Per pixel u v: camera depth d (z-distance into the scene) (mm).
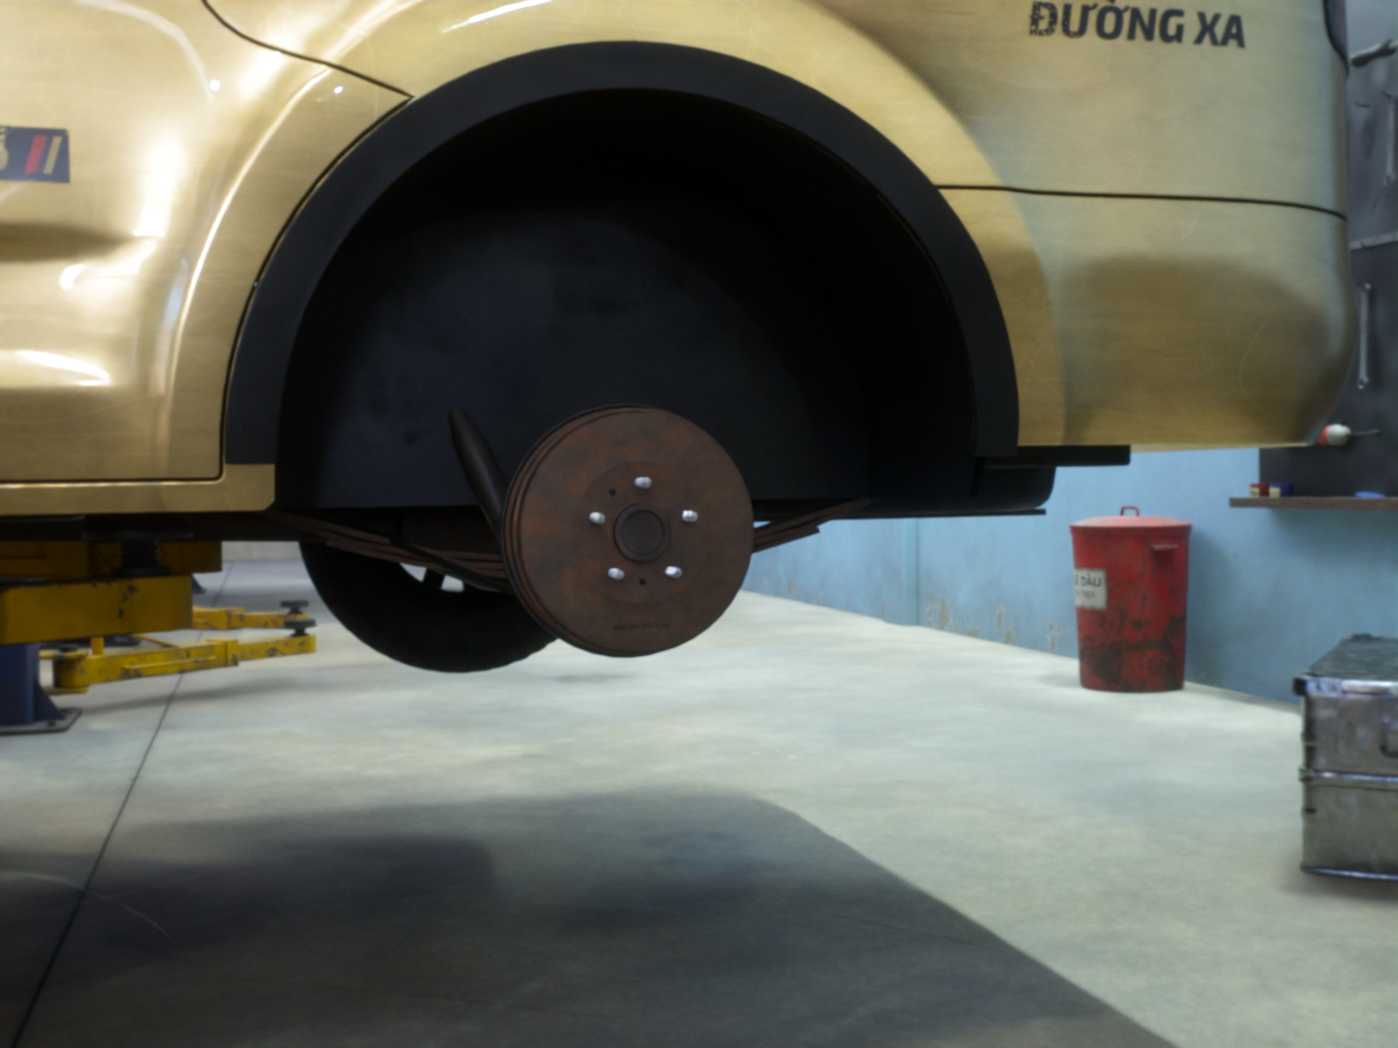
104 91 1496
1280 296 1889
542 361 2020
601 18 1633
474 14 1589
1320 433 2057
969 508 2403
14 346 1492
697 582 1758
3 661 4558
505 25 1601
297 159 1536
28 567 3137
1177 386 1869
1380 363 4260
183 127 1517
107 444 1524
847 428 2141
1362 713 2659
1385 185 4226
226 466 1548
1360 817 2665
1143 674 4984
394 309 1965
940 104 1734
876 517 2672
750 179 1956
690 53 1660
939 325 1846
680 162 1996
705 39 1668
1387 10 4204
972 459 1839
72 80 1486
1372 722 2651
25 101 1473
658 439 1744
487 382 2000
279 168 1530
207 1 1527
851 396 2142
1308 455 4562
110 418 1519
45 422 1506
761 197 1999
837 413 2137
